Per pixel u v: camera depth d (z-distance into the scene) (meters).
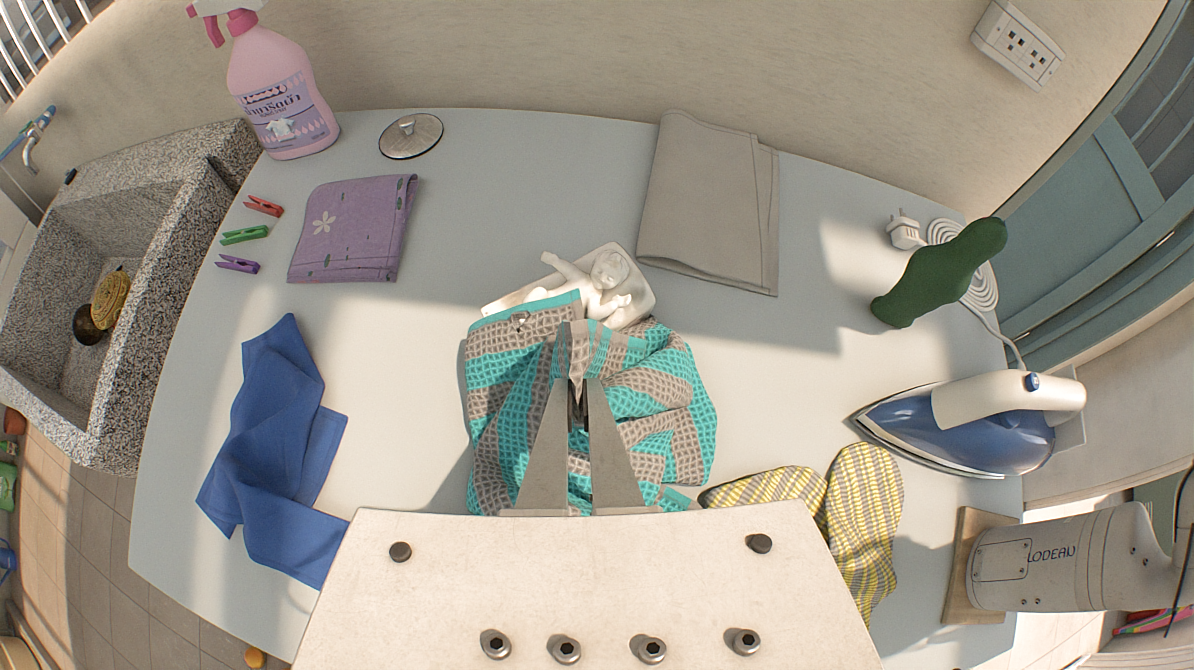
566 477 0.157
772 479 0.323
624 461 0.161
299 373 0.318
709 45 0.386
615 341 0.291
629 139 0.462
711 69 0.415
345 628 0.077
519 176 0.432
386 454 0.322
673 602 0.088
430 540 0.104
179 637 0.772
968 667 0.255
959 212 0.481
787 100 0.431
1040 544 0.210
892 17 0.287
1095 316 0.708
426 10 0.364
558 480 0.152
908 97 0.371
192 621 0.808
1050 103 0.269
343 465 0.316
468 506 0.282
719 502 0.308
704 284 0.395
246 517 0.255
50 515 0.771
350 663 0.069
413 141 0.438
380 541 0.102
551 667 0.074
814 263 0.415
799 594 0.086
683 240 0.390
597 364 0.277
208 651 0.781
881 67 0.349
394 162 0.435
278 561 0.270
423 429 0.332
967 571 0.287
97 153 0.463
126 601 0.761
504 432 0.299
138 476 0.283
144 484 0.281
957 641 0.269
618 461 0.162
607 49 0.410
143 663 0.682
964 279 0.285
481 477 0.279
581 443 0.266
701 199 0.419
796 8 0.319
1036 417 0.281
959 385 0.271
